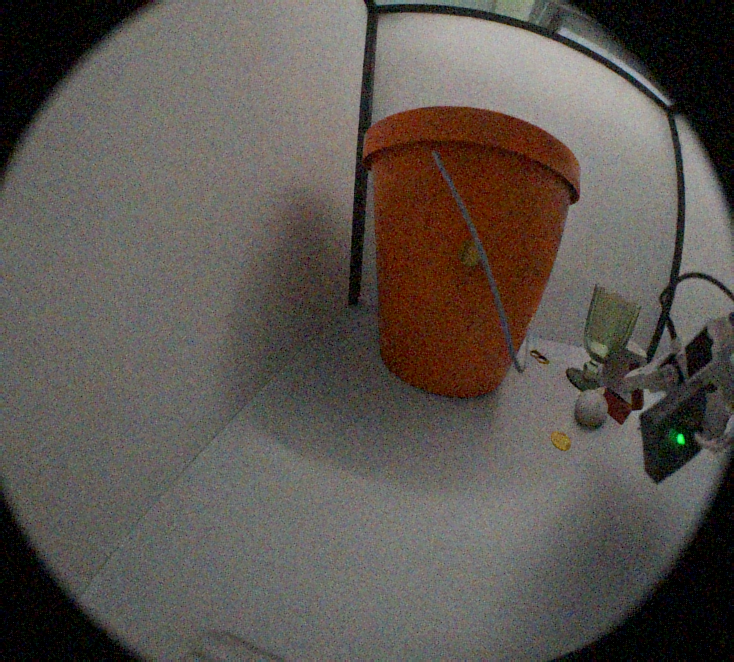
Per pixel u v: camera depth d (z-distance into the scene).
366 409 0.237
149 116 0.060
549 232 0.153
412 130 0.140
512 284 0.177
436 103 0.297
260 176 0.177
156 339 0.119
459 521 0.128
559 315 0.392
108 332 0.083
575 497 0.119
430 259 0.193
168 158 0.089
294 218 0.250
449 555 0.105
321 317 0.385
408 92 0.299
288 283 0.271
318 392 0.256
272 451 0.180
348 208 0.400
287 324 0.287
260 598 0.072
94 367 0.075
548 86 0.187
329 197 0.319
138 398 0.107
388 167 0.186
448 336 0.217
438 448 0.193
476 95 0.263
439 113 0.121
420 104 0.307
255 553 0.100
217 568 0.082
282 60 0.123
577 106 0.181
